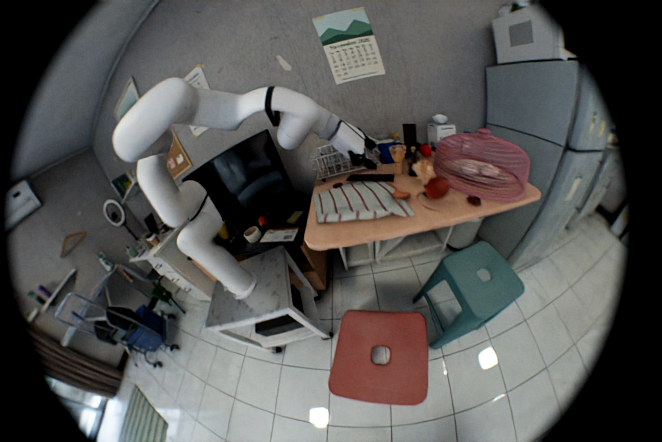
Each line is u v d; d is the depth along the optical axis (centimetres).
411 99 55.8
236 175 73.2
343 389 26.4
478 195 27.2
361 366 30.3
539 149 22.2
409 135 50.1
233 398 49.6
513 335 29.5
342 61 48.9
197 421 33.0
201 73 48.9
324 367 60.6
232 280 43.7
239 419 38.9
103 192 85.2
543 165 22.4
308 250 75.9
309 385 54.0
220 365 68.2
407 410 31.6
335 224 38.4
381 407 36.9
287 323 58.4
